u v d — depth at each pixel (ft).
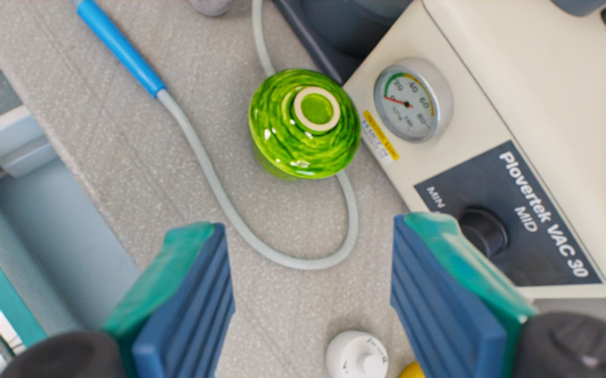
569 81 0.767
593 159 0.733
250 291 1.033
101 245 1.404
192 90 1.117
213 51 1.166
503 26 0.744
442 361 0.201
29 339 0.953
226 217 1.061
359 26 1.091
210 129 1.106
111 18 1.096
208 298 0.240
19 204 1.353
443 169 0.970
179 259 0.232
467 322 0.170
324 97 0.909
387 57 0.926
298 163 0.896
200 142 1.088
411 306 0.251
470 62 0.754
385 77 0.912
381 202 1.212
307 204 1.138
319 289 1.089
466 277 0.194
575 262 0.785
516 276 0.946
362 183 1.208
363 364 0.941
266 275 1.056
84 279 1.361
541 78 0.742
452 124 0.872
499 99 0.746
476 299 0.180
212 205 1.057
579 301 1.727
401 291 0.273
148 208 1.006
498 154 0.810
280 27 1.257
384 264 1.166
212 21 1.189
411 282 0.247
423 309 0.225
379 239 1.180
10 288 0.967
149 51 1.107
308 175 0.912
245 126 1.139
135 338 0.180
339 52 1.212
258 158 1.028
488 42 0.729
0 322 2.825
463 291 0.187
